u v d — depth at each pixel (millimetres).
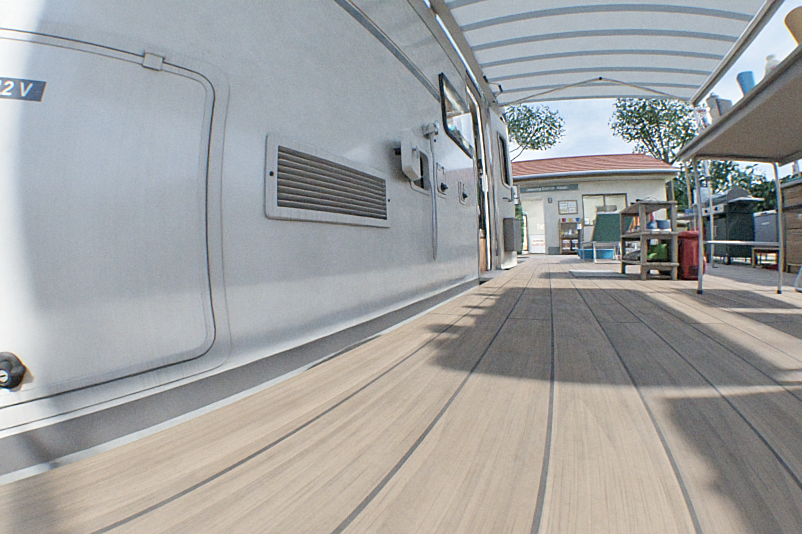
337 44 728
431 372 487
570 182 7978
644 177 6468
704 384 268
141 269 343
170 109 354
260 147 547
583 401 325
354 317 852
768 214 1354
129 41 252
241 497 189
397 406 374
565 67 2056
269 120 558
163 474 190
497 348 584
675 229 1291
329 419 340
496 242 2796
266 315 579
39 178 186
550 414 311
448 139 1616
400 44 1090
